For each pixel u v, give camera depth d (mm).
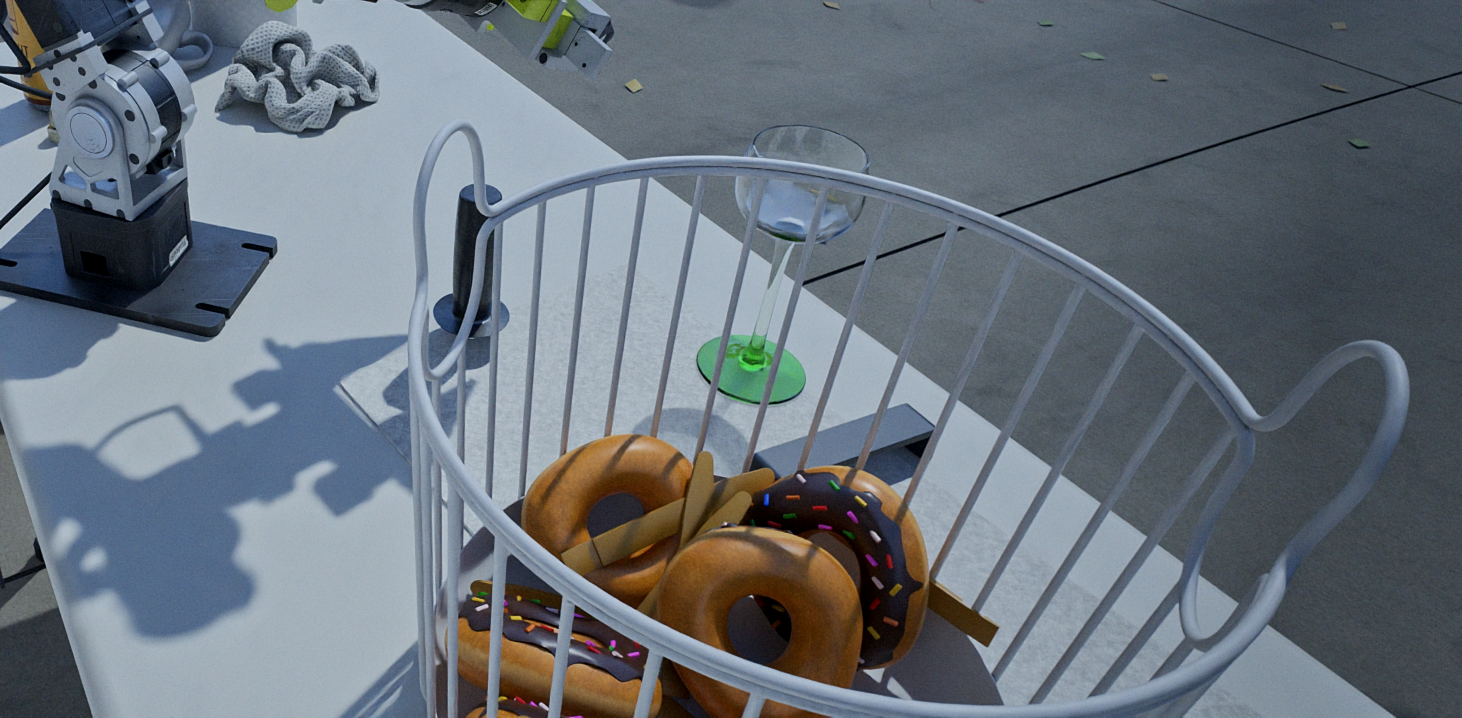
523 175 1008
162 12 1152
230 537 657
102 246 830
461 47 1243
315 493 686
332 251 907
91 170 796
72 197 820
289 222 943
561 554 573
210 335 813
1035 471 701
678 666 534
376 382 768
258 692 572
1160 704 298
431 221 944
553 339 807
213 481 695
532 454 710
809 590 519
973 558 640
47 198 976
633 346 801
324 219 947
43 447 720
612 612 316
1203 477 403
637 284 864
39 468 705
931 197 501
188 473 701
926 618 566
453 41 1257
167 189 838
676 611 529
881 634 535
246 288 853
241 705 566
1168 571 635
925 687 555
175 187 847
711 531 545
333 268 887
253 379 775
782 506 560
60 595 634
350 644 596
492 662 388
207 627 605
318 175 1009
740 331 819
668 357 594
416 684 576
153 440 725
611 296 851
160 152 797
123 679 579
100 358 795
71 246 840
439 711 536
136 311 824
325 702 567
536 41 658
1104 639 595
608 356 791
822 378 775
